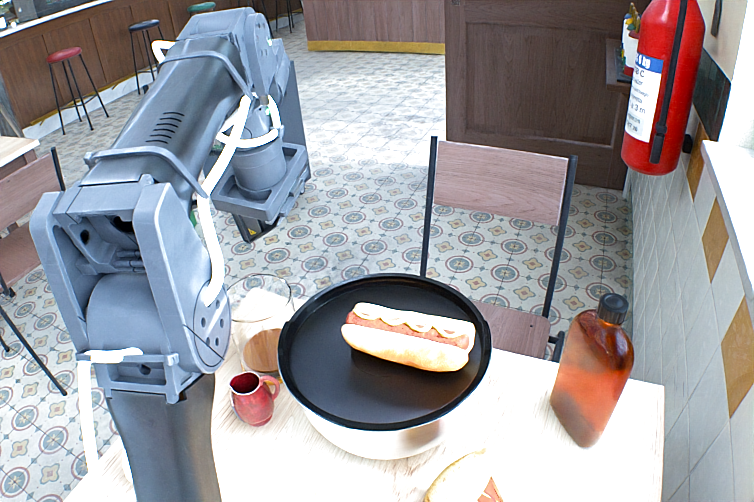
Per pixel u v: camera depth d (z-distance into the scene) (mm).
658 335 1087
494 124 2549
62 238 258
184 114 293
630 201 2163
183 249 251
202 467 291
